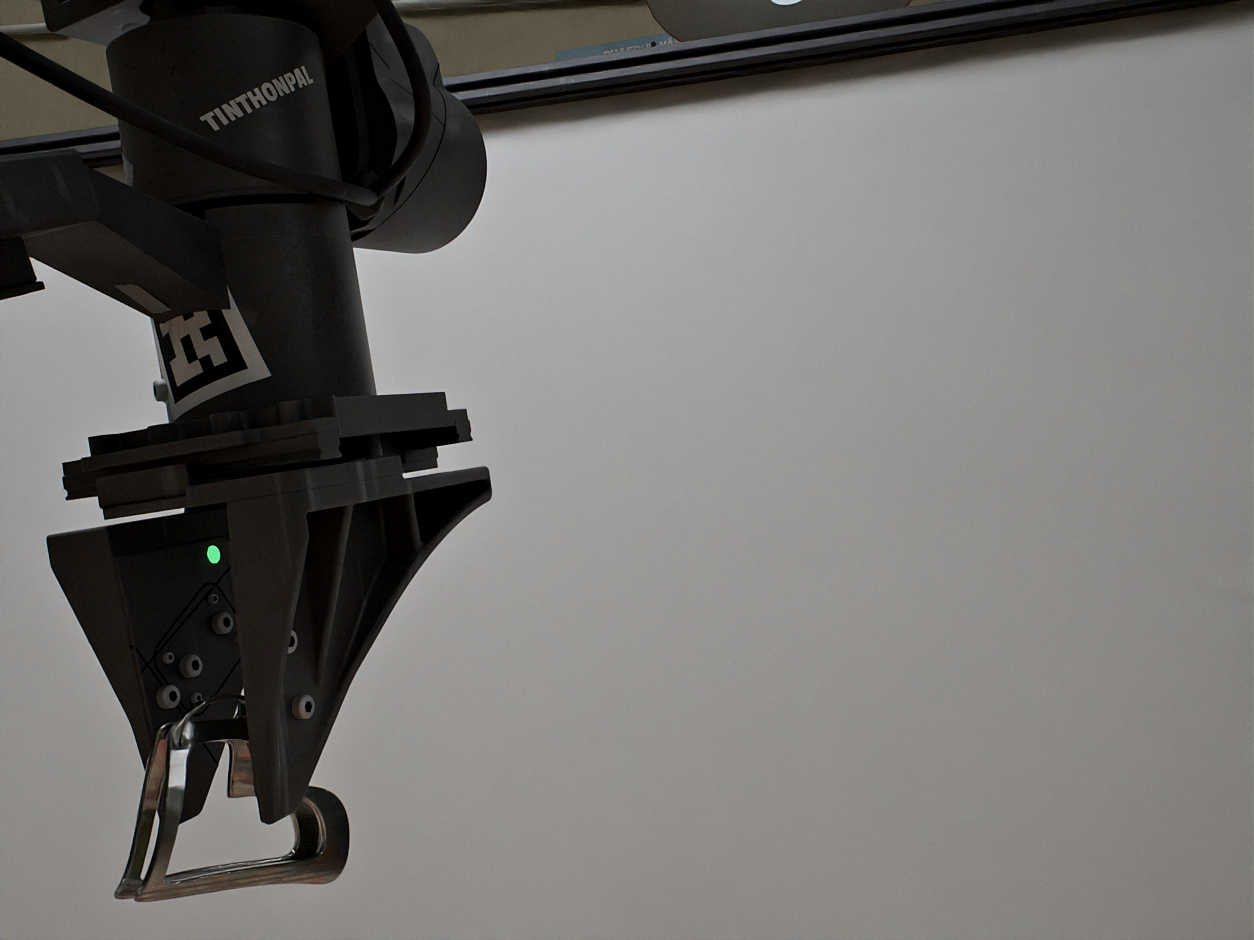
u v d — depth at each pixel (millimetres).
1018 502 750
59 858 791
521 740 762
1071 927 685
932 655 735
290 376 347
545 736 760
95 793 798
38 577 846
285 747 328
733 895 718
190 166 344
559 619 778
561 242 848
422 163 408
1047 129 811
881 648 741
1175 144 794
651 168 852
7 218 272
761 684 747
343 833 349
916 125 827
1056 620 729
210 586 364
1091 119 808
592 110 871
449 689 778
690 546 777
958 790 713
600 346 823
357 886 755
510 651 778
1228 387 748
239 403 345
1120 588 728
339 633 353
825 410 786
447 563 800
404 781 767
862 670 739
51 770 807
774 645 752
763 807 728
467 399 829
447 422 387
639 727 752
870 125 833
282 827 772
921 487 762
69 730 812
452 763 765
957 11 825
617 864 733
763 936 709
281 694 328
